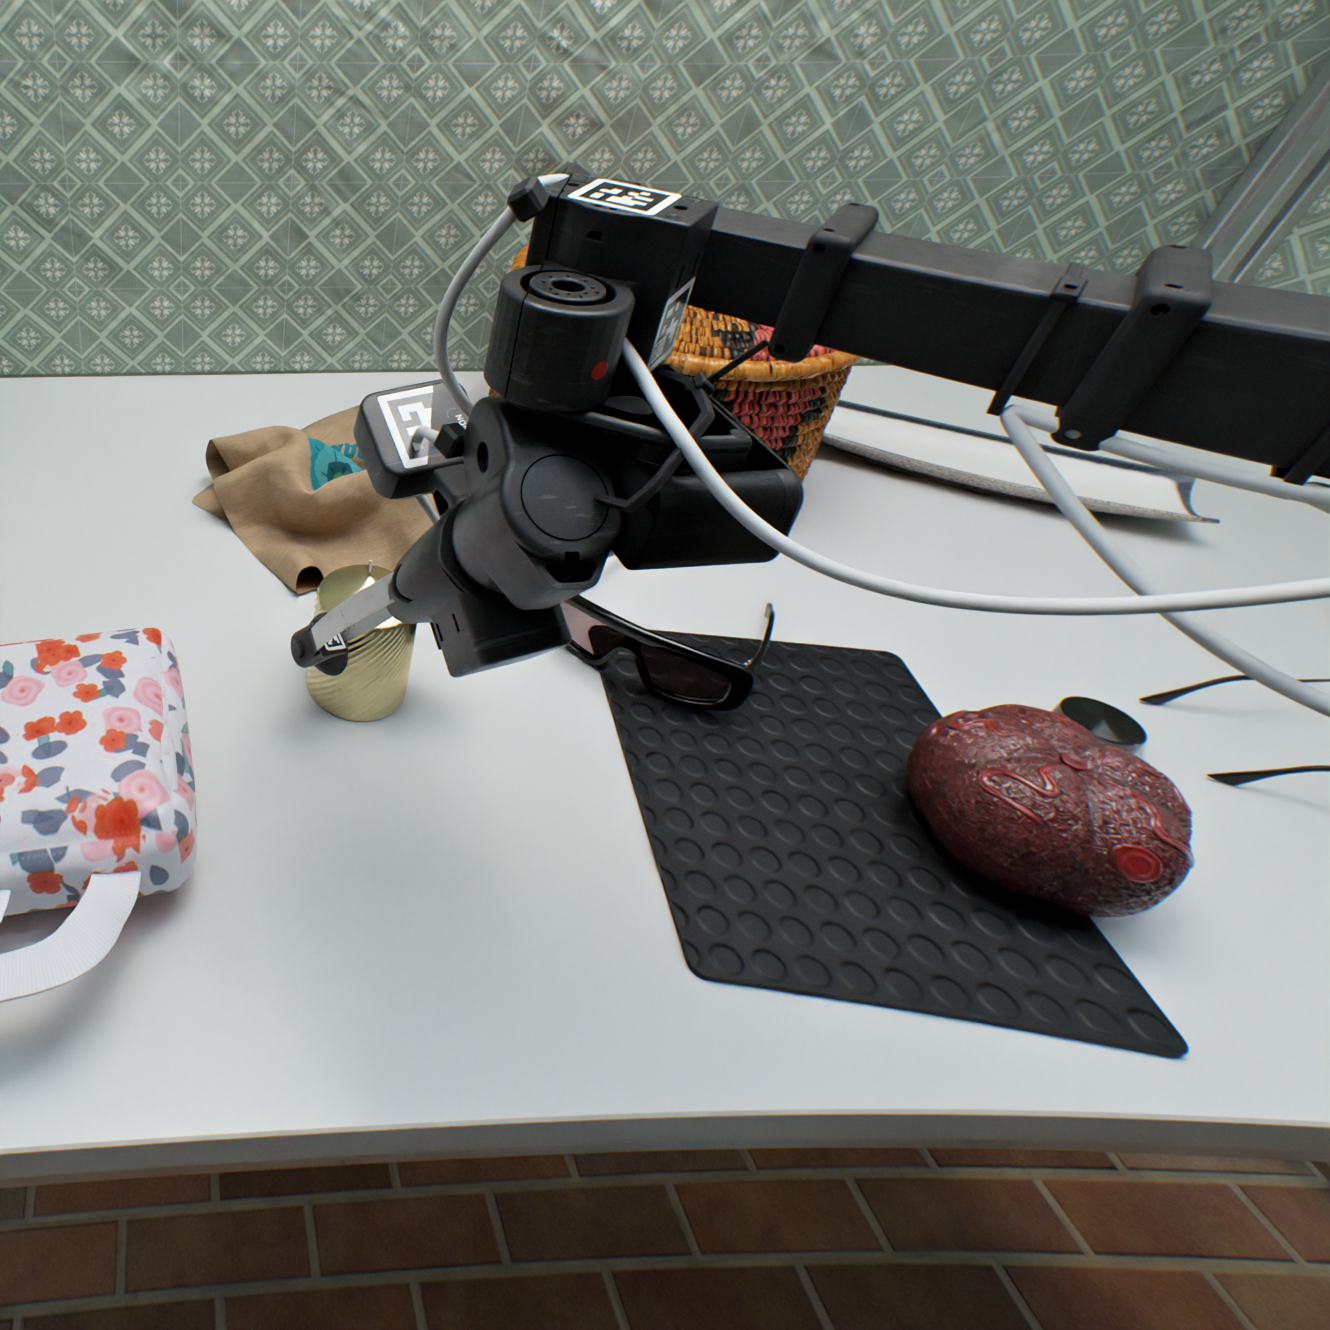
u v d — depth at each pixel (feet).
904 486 2.801
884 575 2.451
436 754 1.943
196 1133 1.366
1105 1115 1.435
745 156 2.988
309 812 1.822
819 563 0.926
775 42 2.795
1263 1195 3.506
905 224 3.154
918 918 1.650
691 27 2.756
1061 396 0.949
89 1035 1.475
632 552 1.041
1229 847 1.813
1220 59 2.920
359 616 1.510
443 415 1.403
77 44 2.690
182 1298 3.117
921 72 2.873
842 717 2.025
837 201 3.093
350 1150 1.414
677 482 0.989
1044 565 2.498
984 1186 3.453
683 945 1.599
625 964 1.581
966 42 2.833
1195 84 2.956
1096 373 0.906
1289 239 3.123
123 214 2.986
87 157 2.876
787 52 2.814
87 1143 1.356
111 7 2.640
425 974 1.561
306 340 3.281
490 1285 3.159
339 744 1.963
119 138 2.849
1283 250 3.137
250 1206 3.316
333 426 2.909
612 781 1.892
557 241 1.064
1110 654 2.226
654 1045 1.476
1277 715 2.088
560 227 1.055
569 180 1.089
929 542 2.573
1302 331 0.833
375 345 3.307
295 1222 3.281
